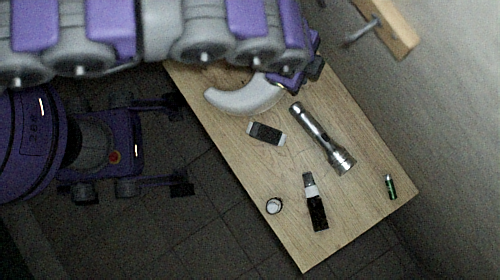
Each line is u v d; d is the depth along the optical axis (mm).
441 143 515
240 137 845
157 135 1778
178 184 1685
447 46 346
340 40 652
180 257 1720
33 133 824
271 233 1689
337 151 780
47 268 1781
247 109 783
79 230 1781
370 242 1641
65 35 373
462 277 907
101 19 379
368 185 809
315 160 825
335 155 779
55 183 1813
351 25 554
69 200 1798
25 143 801
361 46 573
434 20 339
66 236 1785
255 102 768
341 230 807
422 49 398
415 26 380
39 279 1781
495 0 246
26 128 800
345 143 821
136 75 1814
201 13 411
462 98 382
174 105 1654
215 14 416
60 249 1783
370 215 803
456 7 294
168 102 1581
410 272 1592
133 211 1760
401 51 408
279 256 1676
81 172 1373
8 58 365
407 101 540
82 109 1479
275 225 822
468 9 281
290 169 828
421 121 537
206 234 1717
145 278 1728
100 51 388
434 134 520
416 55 421
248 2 439
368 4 407
